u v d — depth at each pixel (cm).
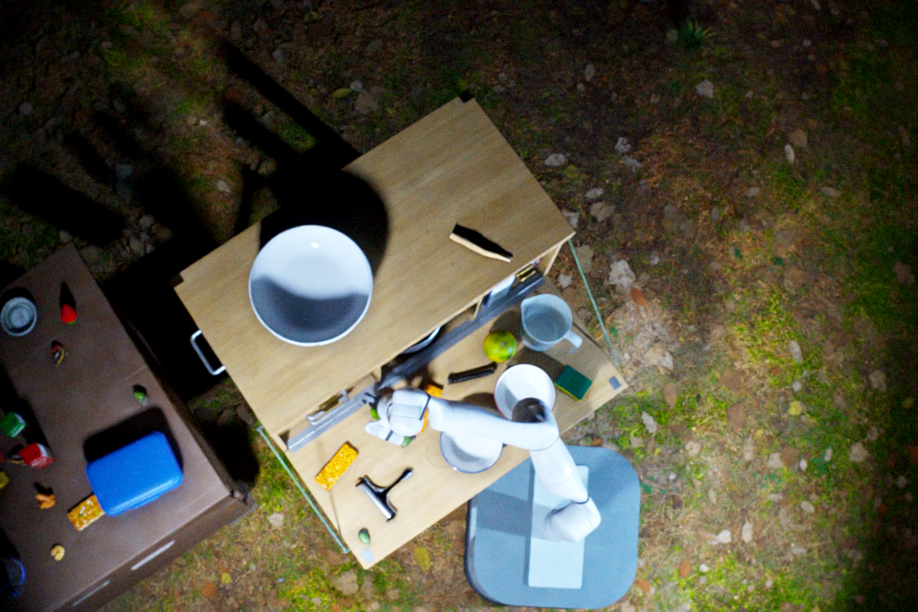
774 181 369.5
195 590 326.2
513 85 372.8
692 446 345.4
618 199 364.6
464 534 335.2
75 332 257.7
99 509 246.4
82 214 353.8
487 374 273.9
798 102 377.8
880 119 378.5
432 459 269.7
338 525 264.5
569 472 260.4
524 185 246.0
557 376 276.4
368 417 271.5
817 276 361.8
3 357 255.1
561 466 259.1
